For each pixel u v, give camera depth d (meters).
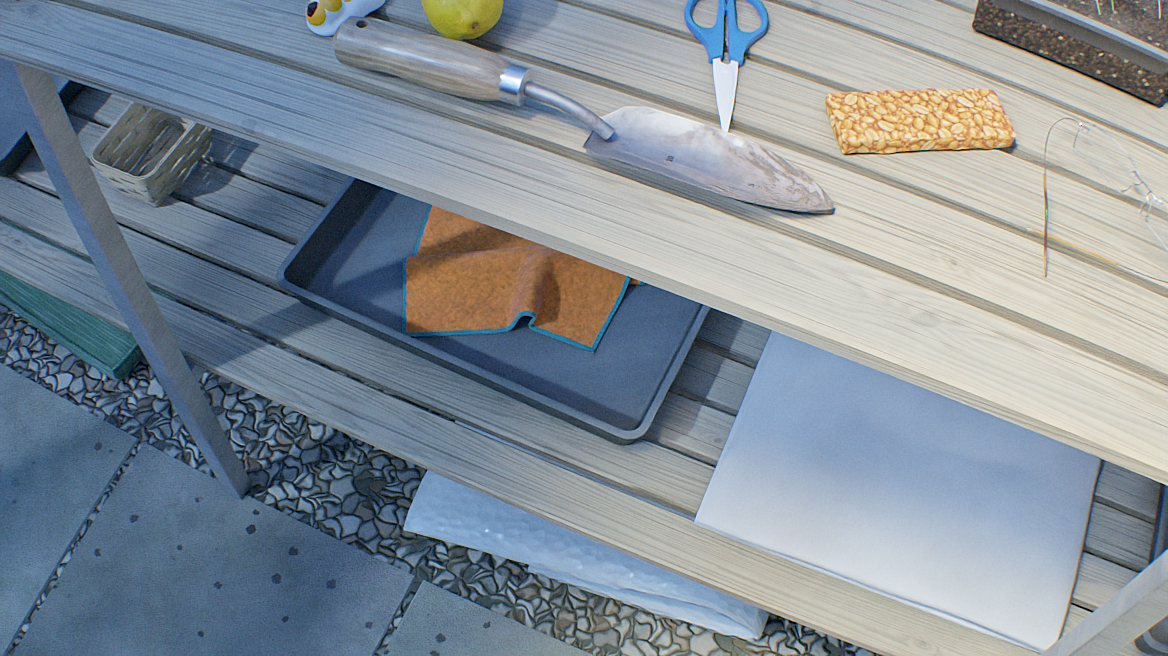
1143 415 0.549
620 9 0.717
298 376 1.142
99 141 1.238
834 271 0.599
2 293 1.520
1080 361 0.568
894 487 1.059
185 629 1.288
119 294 0.997
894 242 0.610
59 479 1.395
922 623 0.995
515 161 0.641
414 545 1.358
